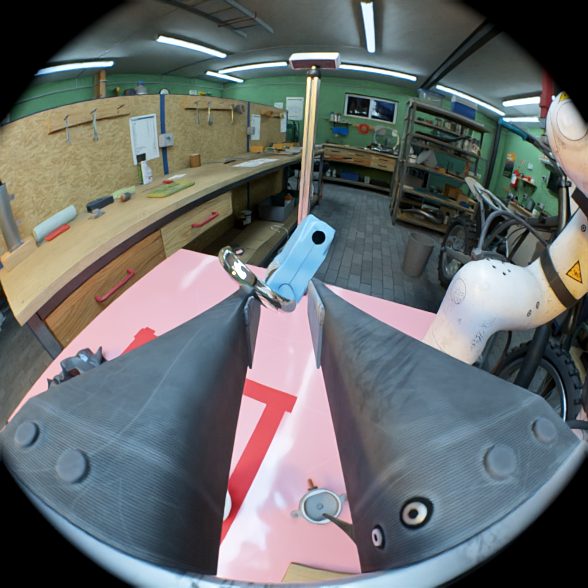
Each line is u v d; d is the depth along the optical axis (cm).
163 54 174.1
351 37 160.3
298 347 46.1
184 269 65.2
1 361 79.2
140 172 102.0
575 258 11.5
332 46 196.3
